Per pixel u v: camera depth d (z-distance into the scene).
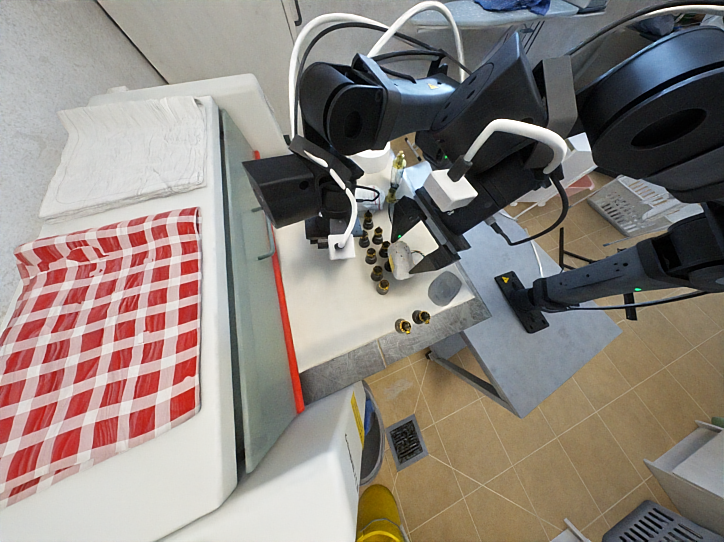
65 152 0.314
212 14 0.610
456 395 1.026
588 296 0.322
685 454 0.912
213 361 0.205
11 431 0.171
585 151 1.071
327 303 0.416
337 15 0.211
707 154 0.106
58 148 0.351
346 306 0.415
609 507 0.862
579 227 1.521
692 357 1.136
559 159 0.123
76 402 0.182
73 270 0.236
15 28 0.350
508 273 0.550
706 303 1.280
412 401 1.010
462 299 0.429
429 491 0.869
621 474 0.910
